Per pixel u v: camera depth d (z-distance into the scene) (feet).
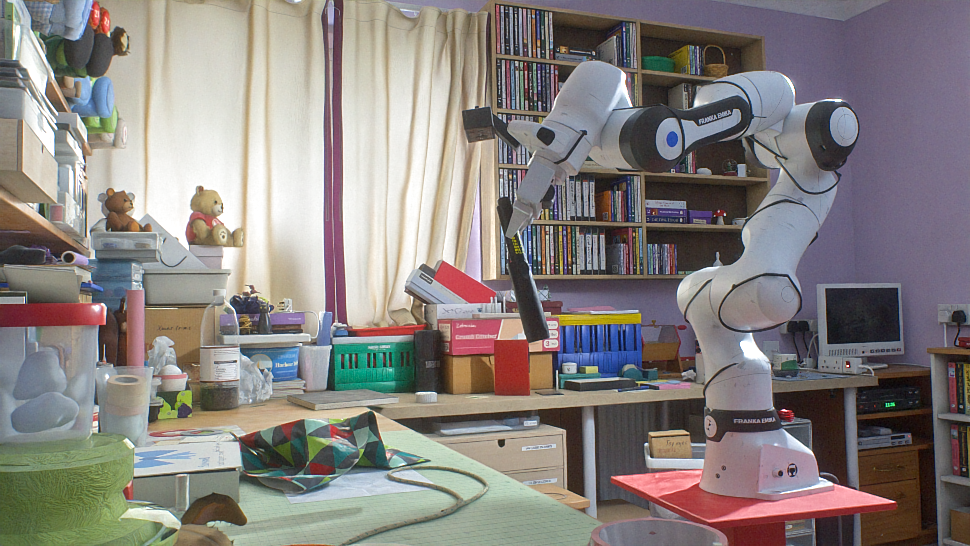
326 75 8.985
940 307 10.780
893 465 10.279
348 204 9.132
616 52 10.359
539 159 3.931
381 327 8.701
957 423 10.213
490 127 3.979
